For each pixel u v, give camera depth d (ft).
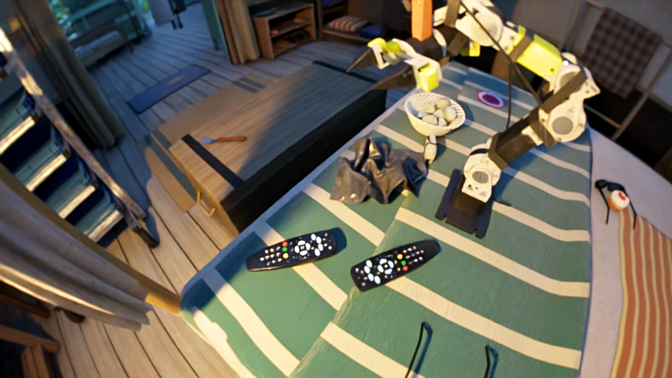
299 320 1.519
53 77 3.896
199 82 7.354
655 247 1.550
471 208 1.853
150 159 5.196
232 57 7.705
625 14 3.323
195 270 3.620
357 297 1.591
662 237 1.596
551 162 2.264
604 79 4.243
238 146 3.057
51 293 0.664
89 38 9.857
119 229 4.085
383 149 2.292
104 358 2.684
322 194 2.107
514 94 3.086
